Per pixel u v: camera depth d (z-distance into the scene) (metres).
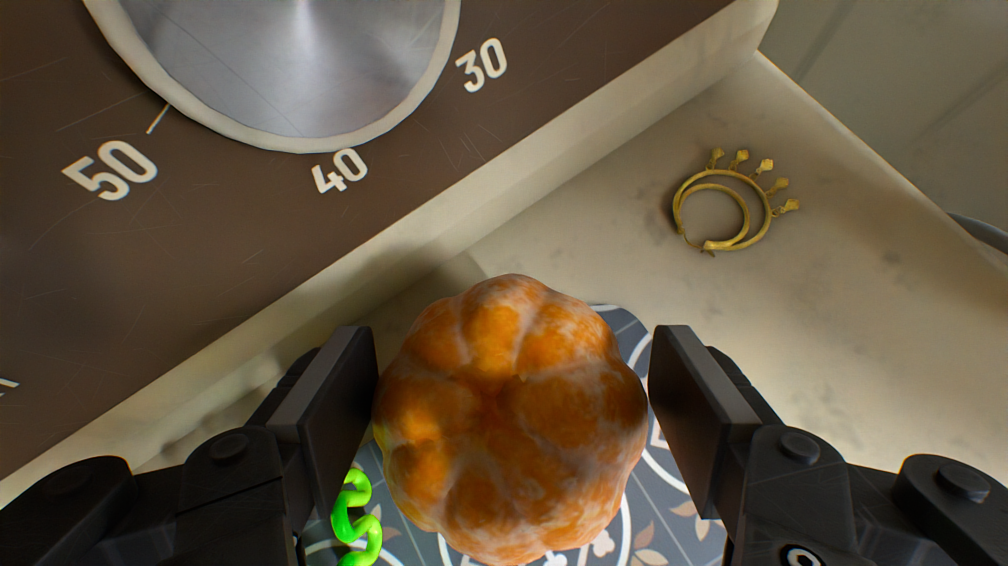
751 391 0.088
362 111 0.085
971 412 0.133
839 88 0.333
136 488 0.066
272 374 0.161
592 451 0.091
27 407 0.116
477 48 0.111
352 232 0.129
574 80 0.132
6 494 0.133
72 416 0.124
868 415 0.136
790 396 0.140
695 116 0.172
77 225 0.094
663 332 0.103
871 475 0.069
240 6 0.066
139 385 0.128
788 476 0.063
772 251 0.154
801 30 0.333
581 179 0.171
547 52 0.121
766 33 0.359
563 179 0.168
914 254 0.148
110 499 0.061
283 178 0.109
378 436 0.104
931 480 0.062
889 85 0.302
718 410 0.077
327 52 0.075
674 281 0.155
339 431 0.089
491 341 0.097
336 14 0.072
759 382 0.143
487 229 0.166
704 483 0.081
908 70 0.286
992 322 0.139
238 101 0.074
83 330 0.109
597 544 0.133
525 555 0.096
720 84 0.175
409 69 0.084
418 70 0.085
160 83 0.068
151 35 0.063
